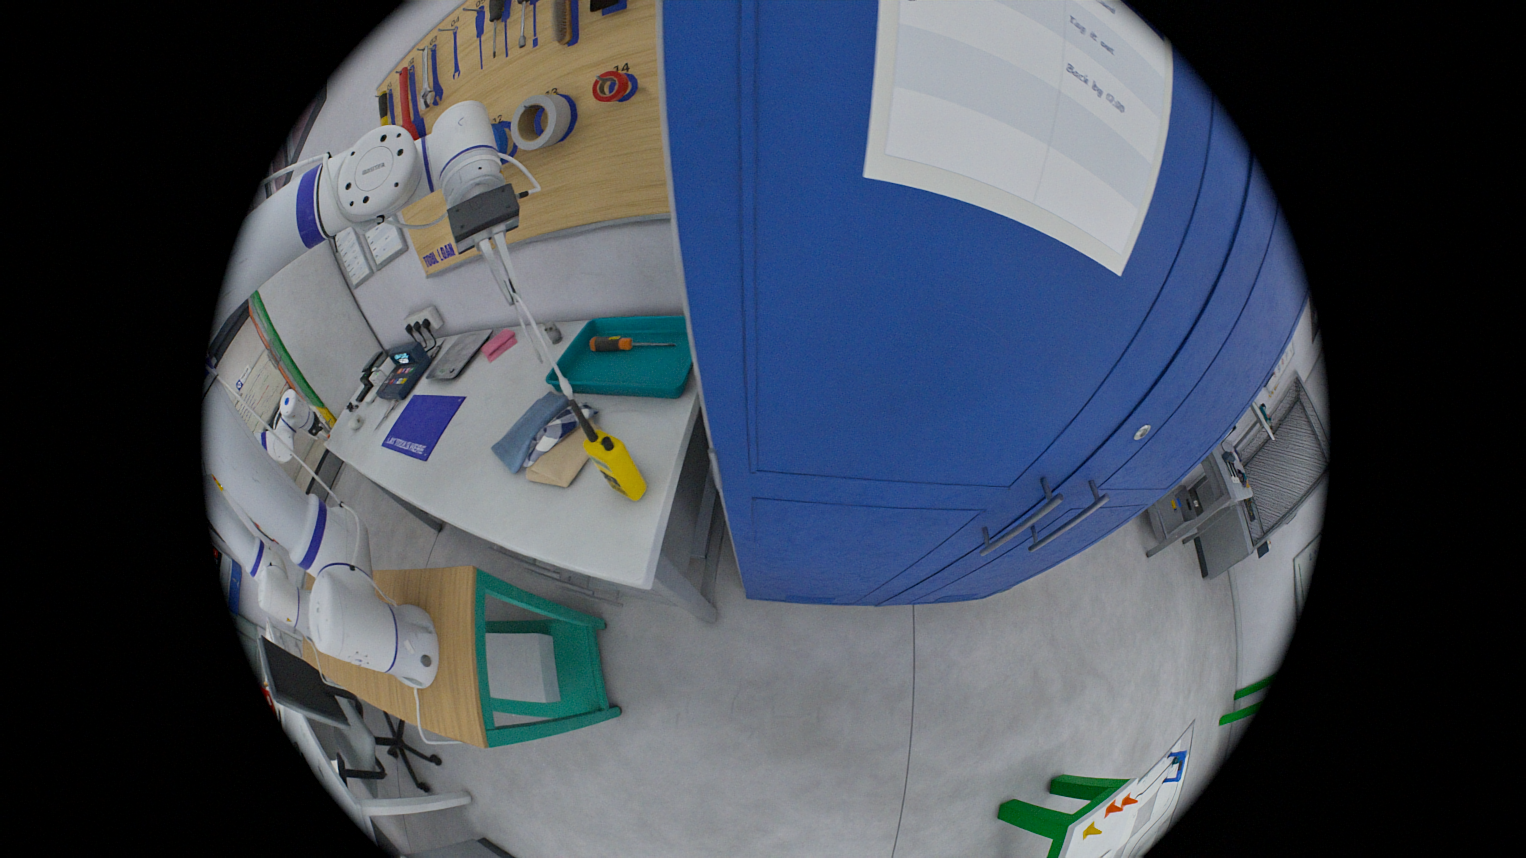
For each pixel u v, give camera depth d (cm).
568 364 62.6
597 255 62.4
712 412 29.6
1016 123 8.0
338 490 118.0
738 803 65.3
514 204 27.2
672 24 6.4
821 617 113.0
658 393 56.5
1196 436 20.0
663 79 10.1
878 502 40.4
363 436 50.7
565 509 43.9
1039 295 15.9
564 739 73.3
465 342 71.6
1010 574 72.8
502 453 47.8
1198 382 14.1
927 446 30.3
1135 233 9.1
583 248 60.7
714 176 13.9
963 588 84.3
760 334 22.4
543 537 40.8
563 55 22.4
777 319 21.3
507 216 27.5
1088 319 15.8
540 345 70.4
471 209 23.2
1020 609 106.6
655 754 76.3
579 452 47.5
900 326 20.4
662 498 45.9
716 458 35.2
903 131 10.6
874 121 10.5
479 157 20.4
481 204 24.0
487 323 77.7
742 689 95.5
